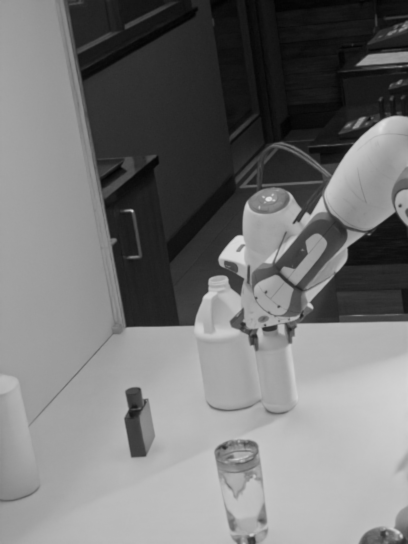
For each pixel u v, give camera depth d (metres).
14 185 2.416
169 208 5.932
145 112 5.682
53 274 2.563
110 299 2.829
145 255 3.982
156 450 2.258
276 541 1.911
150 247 4.026
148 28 5.856
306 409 2.326
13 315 2.394
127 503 2.090
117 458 2.251
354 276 4.603
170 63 6.019
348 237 1.839
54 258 2.570
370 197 1.782
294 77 7.986
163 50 5.934
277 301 1.964
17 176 2.429
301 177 6.960
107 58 5.231
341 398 2.349
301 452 2.170
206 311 2.317
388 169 1.732
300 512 1.981
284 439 2.225
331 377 2.444
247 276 2.124
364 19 7.729
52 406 2.509
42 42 2.553
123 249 3.811
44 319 2.518
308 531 1.924
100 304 2.781
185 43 6.235
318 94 7.982
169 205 5.934
